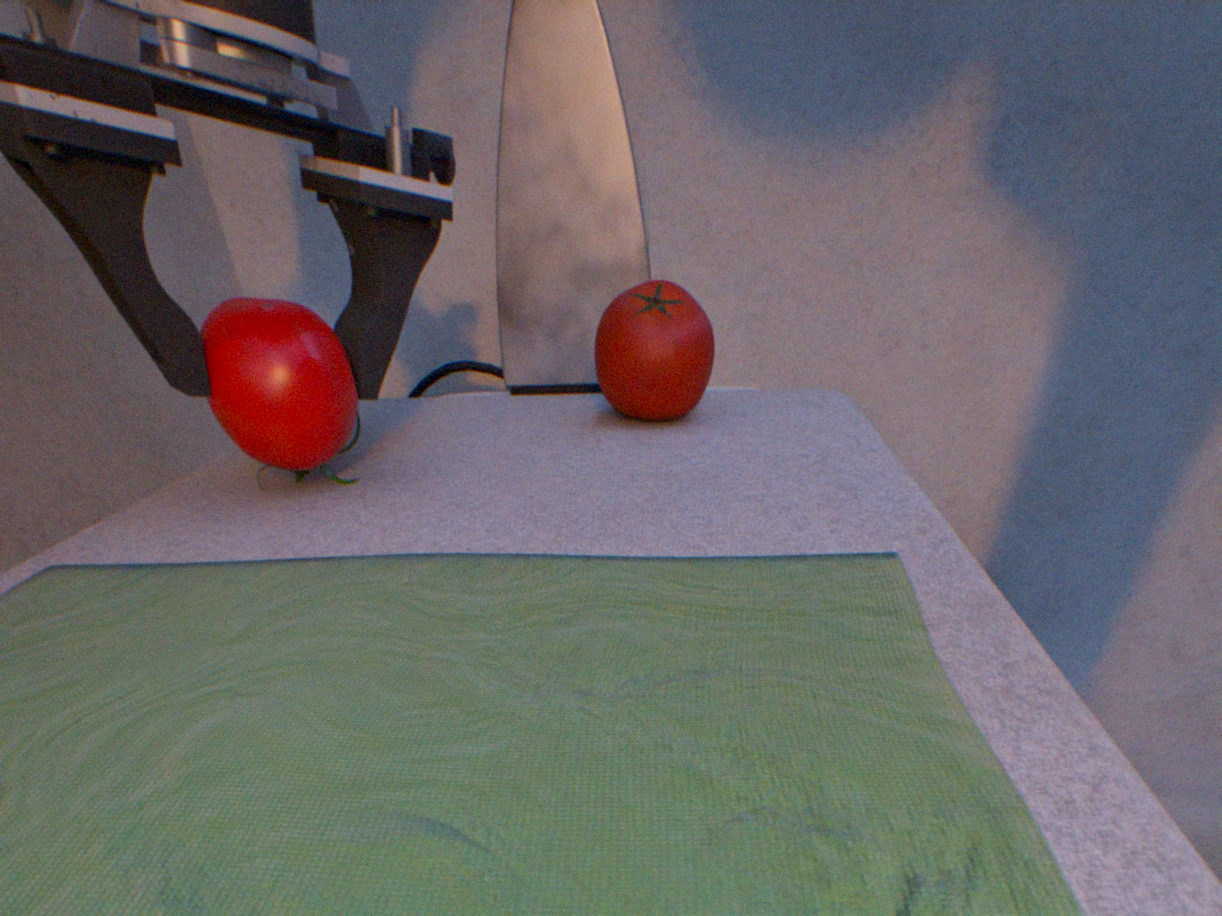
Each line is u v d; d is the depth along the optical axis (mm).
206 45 225
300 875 134
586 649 198
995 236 523
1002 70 468
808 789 147
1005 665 184
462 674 189
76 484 430
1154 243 519
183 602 231
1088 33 455
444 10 469
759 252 539
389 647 203
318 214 544
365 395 323
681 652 194
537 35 375
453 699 180
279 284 575
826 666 185
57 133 212
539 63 382
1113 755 156
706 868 131
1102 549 663
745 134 497
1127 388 579
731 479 314
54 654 206
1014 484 632
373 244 293
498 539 268
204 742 169
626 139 399
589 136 399
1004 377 580
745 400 436
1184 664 732
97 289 441
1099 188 502
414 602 225
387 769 158
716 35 468
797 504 286
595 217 422
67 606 231
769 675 183
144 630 216
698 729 166
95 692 189
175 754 166
